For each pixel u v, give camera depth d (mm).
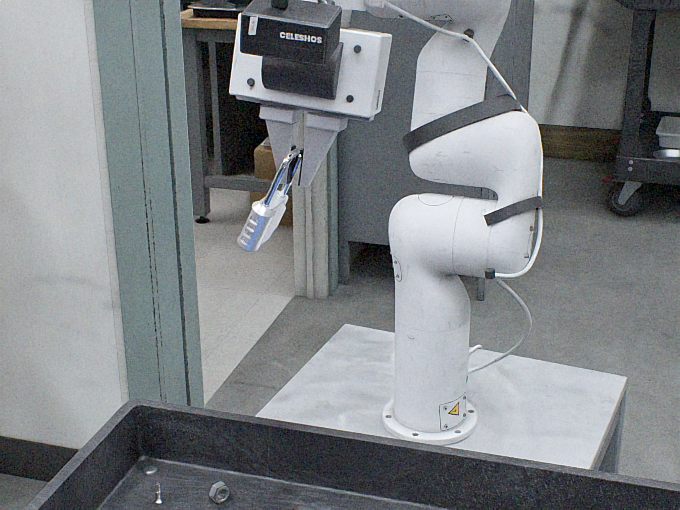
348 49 894
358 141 3325
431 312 1369
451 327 1381
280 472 1176
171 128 2221
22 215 2285
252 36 823
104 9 2042
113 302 2299
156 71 2129
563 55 4522
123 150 2142
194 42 3758
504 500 1107
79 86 2132
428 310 1368
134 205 2181
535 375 1592
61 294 2331
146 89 2097
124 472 1188
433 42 1334
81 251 2275
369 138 3311
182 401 2421
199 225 4000
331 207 3334
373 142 3312
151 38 2094
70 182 2220
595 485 1071
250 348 3125
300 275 3418
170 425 1198
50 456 2504
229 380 2962
